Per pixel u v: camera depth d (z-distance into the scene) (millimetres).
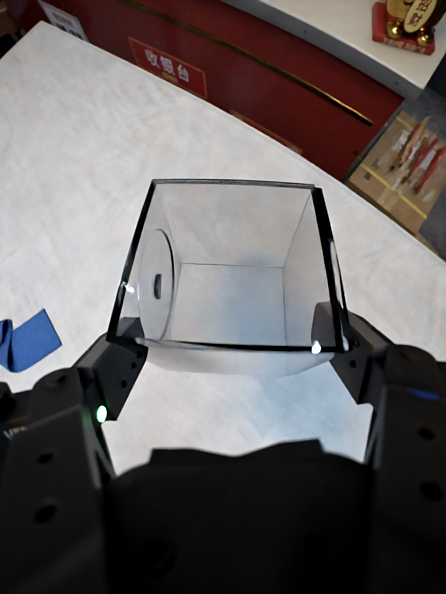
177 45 521
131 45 599
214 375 352
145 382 351
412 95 329
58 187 388
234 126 399
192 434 342
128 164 392
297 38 367
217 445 340
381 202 677
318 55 373
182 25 460
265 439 341
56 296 366
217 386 351
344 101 422
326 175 388
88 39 670
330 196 384
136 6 471
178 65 581
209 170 389
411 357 52
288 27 349
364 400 68
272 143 395
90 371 63
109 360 70
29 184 390
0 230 380
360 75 362
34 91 415
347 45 324
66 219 381
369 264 371
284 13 332
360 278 368
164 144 396
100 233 378
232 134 397
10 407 51
